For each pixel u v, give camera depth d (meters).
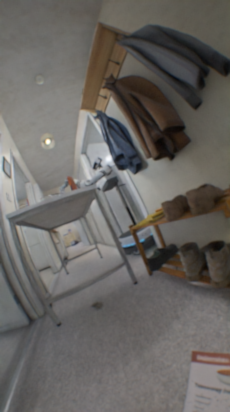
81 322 0.427
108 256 1.555
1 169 0.740
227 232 0.354
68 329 0.384
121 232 1.727
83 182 1.120
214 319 0.173
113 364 0.169
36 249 2.217
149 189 0.786
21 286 0.542
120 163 0.779
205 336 0.142
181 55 0.147
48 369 0.152
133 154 0.648
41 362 0.179
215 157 0.323
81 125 1.437
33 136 1.349
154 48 0.169
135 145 0.734
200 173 0.416
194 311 0.251
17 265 0.587
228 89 0.145
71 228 6.825
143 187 0.837
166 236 0.772
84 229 3.407
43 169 2.268
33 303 0.530
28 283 0.599
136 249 1.099
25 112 0.923
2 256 0.552
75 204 0.903
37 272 0.846
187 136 0.369
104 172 1.168
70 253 3.377
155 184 0.717
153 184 0.733
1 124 0.781
